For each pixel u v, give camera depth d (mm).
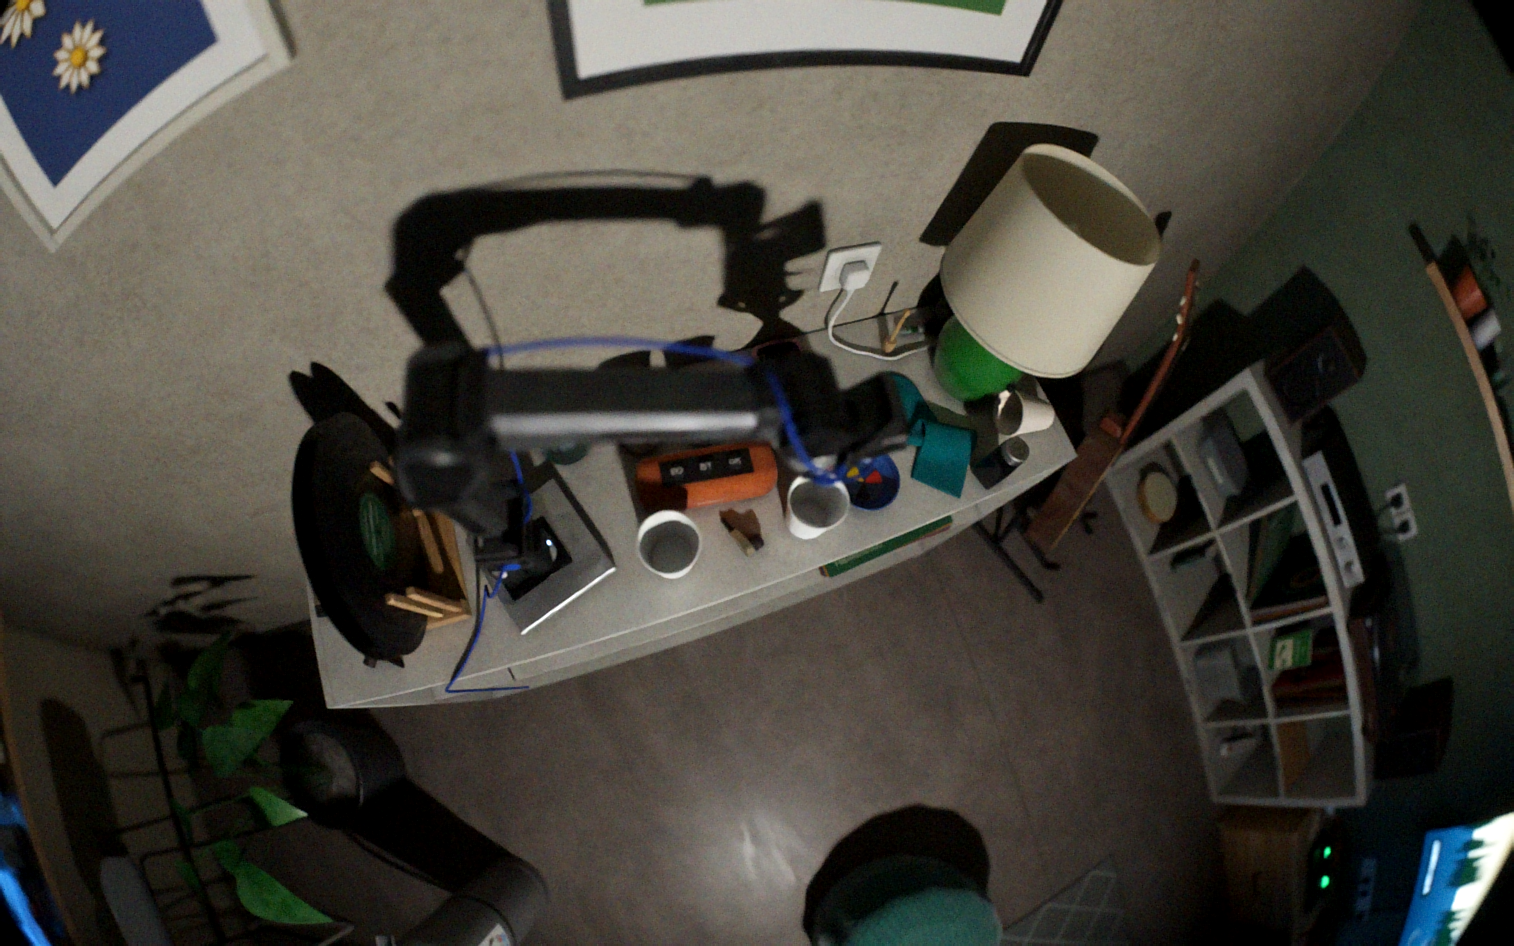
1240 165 735
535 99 363
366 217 386
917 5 358
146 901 292
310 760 951
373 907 995
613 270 599
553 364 719
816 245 685
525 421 327
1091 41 426
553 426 335
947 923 869
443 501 360
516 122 376
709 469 699
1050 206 640
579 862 1170
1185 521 1653
